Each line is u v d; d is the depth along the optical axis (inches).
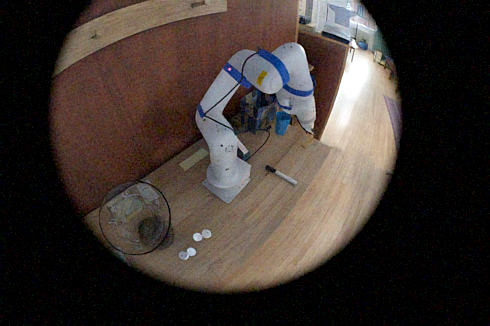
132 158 23.22
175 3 16.96
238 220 20.28
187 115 27.84
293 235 41.45
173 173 26.37
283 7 32.74
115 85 17.28
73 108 14.06
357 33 191.82
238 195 23.22
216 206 22.04
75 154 15.79
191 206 22.06
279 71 15.08
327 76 45.64
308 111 21.66
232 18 24.98
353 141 67.16
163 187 24.36
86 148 16.93
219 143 17.24
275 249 38.78
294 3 35.06
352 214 41.68
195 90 26.73
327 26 37.84
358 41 201.90
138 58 17.99
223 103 21.01
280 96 21.15
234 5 23.88
